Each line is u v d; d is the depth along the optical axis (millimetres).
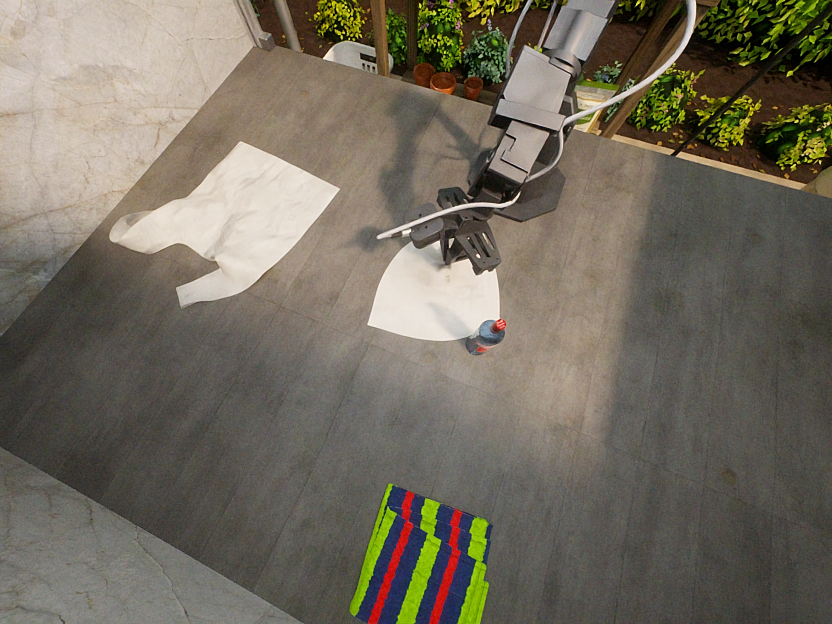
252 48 791
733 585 414
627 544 430
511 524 441
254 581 425
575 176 639
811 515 438
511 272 570
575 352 519
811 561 421
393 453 474
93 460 480
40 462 480
